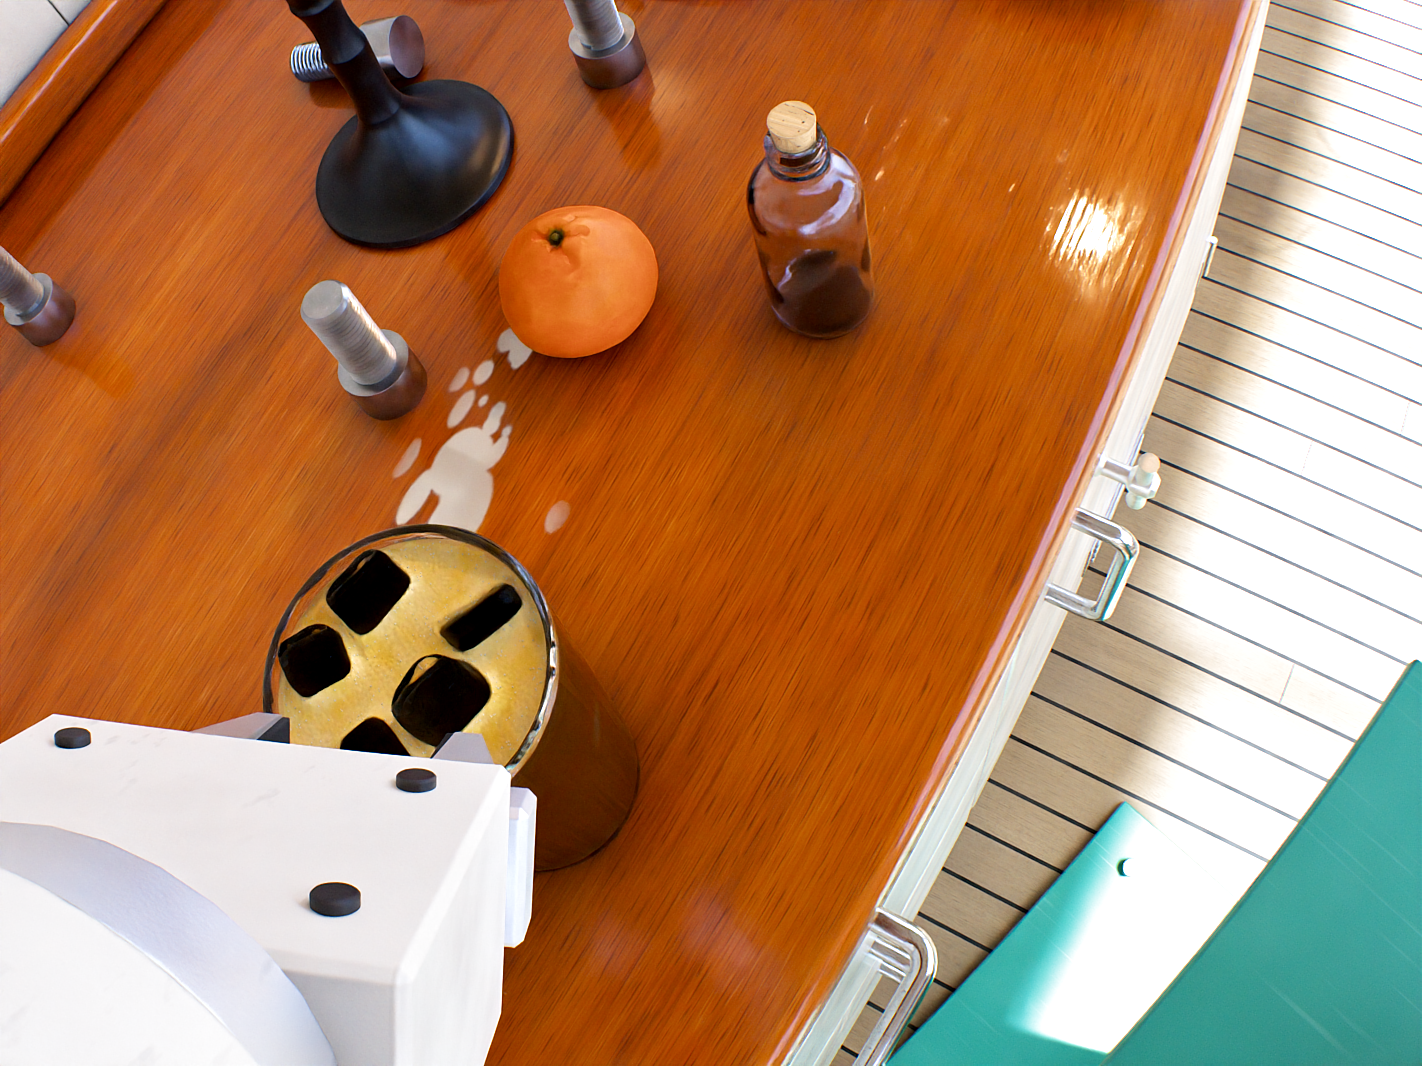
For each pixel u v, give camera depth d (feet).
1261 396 3.957
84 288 1.884
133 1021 0.285
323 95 1.883
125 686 1.528
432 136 1.649
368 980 0.395
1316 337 3.958
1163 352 2.904
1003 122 1.437
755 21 1.647
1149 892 3.405
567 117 1.684
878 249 1.423
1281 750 3.451
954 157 1.441
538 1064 1.158
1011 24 1.497
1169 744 3.609
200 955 0.370
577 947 1.199
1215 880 3.370
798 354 1.401
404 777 0.567
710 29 1.668
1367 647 3.462
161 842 0.490
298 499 1.558
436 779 0.572
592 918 1.207
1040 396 1.273
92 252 1.916
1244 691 3.579
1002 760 3.801
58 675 1.573
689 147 1.587
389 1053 0.396
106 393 1.763
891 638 1.224
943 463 1.283
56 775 0.559
